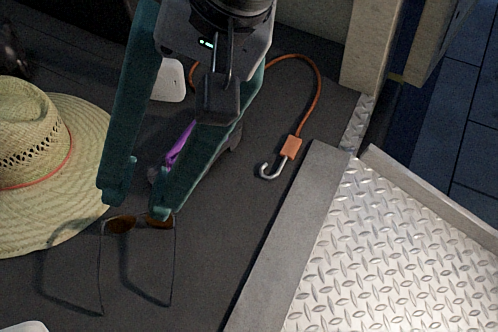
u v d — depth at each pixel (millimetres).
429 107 1881
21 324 674
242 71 337
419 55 1024
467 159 1733
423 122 1835
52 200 874
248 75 340
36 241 847
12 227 848
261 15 305
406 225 934
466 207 1614
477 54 2062
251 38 310
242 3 285
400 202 955
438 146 1766
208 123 295
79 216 876
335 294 820
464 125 1827
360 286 843
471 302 900
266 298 792
